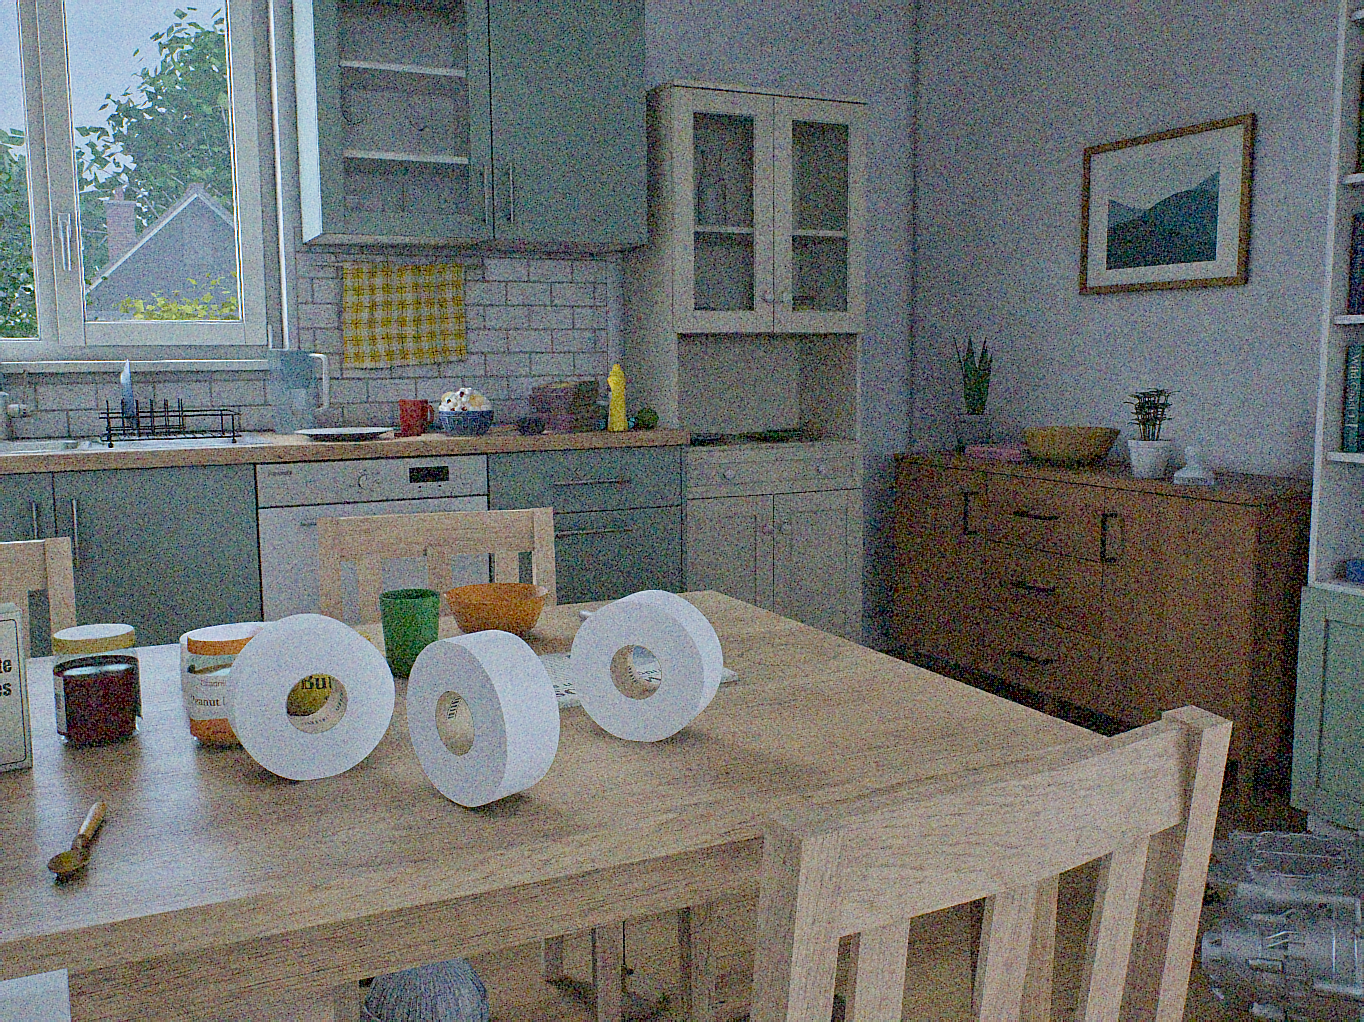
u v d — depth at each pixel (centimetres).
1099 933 87.3
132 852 94.5
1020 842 77.7
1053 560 338.6
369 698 112.2
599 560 348.5
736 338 423.8
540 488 338.6
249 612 308.7
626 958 230.6
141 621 298.0
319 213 332.6
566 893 102.9
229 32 357.6
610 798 105.1
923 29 441.8
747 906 251.9
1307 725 277.4
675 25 405.5
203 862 92.5
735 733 122.8
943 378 443.4
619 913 105.2
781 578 397.8
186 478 299.0
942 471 380.7
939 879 74.8
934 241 443.4
